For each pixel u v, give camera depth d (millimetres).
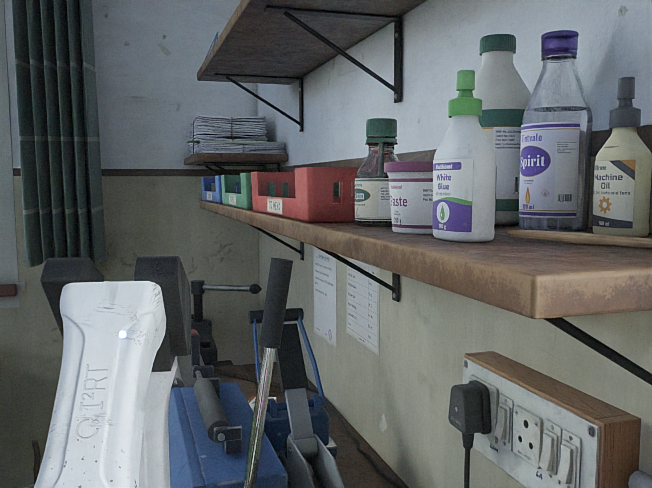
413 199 543
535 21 713
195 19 2153
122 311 417
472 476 880
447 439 947
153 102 2138
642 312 576
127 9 2085
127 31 2092
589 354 645
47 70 1874
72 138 2060
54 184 1928
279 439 1143
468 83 472
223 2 2175
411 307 1054
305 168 700
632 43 578
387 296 1152
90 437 359
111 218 2133
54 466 348
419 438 1041
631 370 473
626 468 582
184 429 944
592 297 313
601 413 594
